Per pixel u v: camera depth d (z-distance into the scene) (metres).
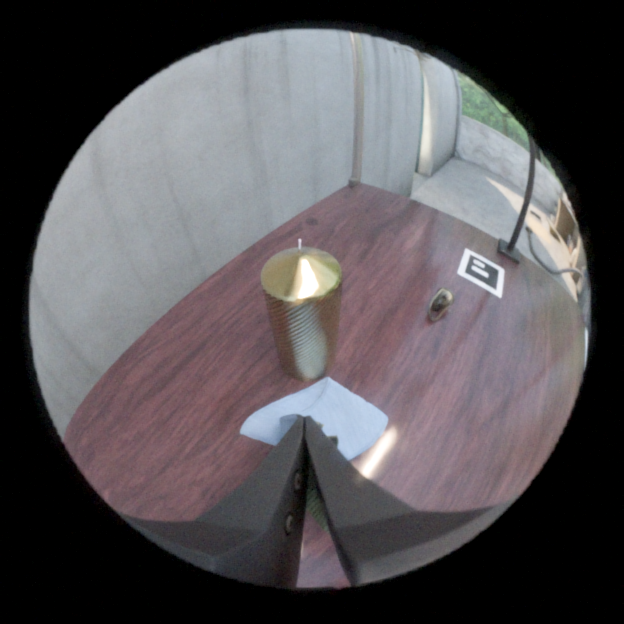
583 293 1.062
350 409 0.256
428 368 0.291
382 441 0.240
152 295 0.700
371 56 0.798
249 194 0.840
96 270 0.494
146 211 0.557
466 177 3.089
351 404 0.258
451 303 0.335
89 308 0.510
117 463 0.203
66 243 0.368
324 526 0.075
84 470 0.162
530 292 0.367
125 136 0.365
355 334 0.328
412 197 2.405
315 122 0.883
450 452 0.220
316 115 0.861
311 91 0.752
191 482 0.208
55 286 0.373
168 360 0.308
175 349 0.319
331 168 1.144
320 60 0.647
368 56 0.786
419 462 0.219
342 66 0.749
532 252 1.867
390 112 1.297
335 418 0.254
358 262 0.417
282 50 0.496
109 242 0.499
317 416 0.257
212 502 0.195
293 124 0.804
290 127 0.803
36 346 0.304
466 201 2.461
